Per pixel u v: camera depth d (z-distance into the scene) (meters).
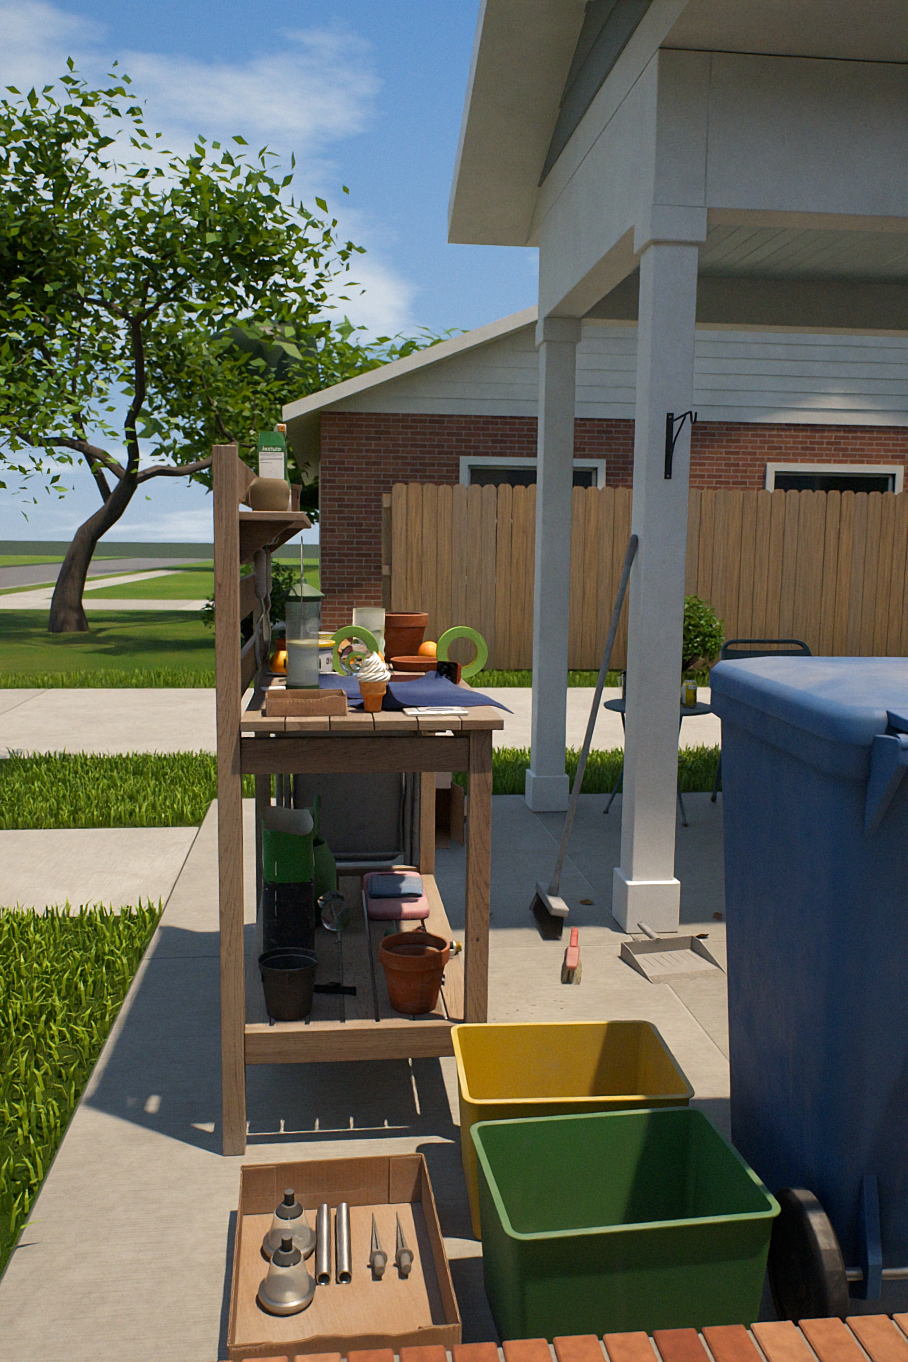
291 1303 1.751
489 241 5.258
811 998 1.714
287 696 2.235
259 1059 2.200
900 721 1.475
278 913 2.455
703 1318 1.601
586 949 3.374
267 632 2.743
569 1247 1.539
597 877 4.111
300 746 2.128
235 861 2.135
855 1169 1.680
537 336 4.947
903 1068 1.645
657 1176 1.871
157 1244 1.931
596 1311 1.568
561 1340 1.437
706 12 2.971
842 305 4.969
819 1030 1.688
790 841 1.770
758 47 3.175
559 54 4.208
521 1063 2.200
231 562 2.060
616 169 3.632
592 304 4.561
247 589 2.525
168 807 4.871
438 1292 1.811
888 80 3.261
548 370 4.870
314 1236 1.921
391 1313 1.759
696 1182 1.867
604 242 3.790
